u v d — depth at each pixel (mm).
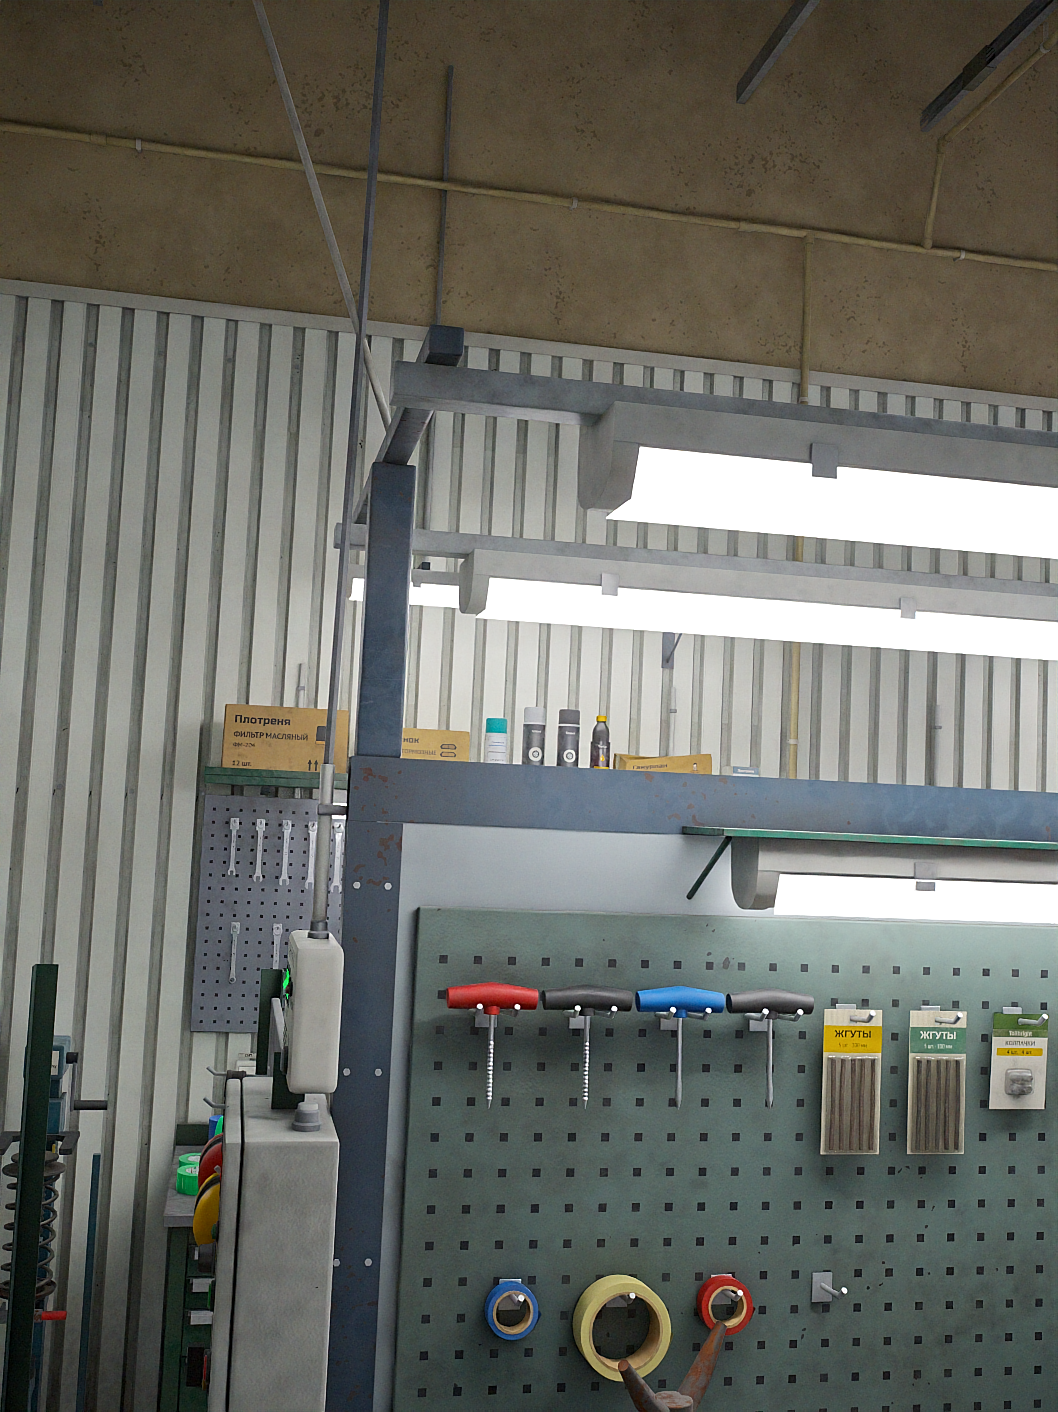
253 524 4185
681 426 1206
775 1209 1581
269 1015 2234
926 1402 1601
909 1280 1607
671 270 4510
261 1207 1348
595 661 4353
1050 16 4855
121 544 4089
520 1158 1526
